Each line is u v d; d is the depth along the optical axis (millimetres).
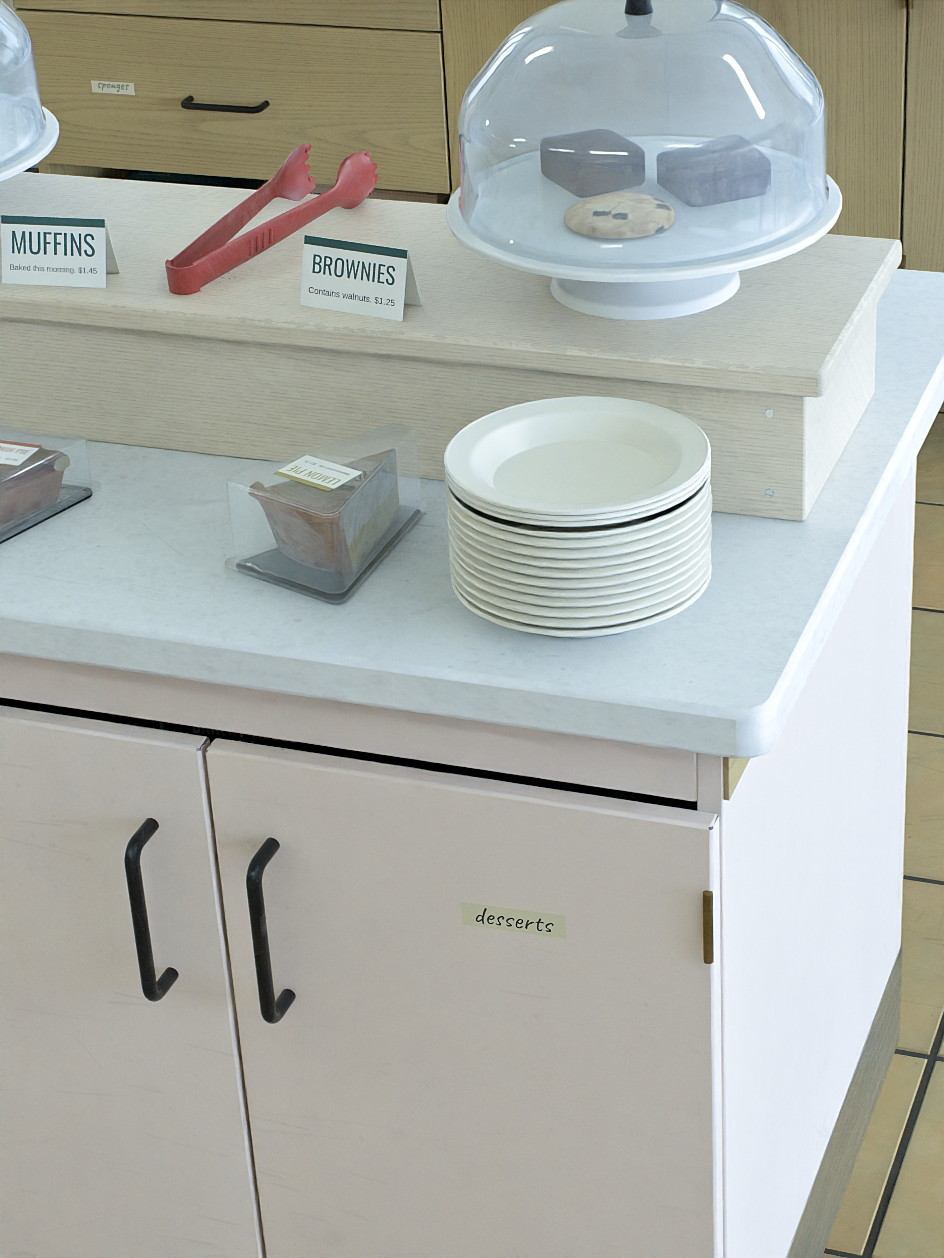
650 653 1672
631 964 1779
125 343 1941
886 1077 2697
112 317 1915
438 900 1810
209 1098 1980
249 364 1912
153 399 1956
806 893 2012
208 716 1827
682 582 1678
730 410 1795
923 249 3856
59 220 1939
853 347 1898
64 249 1942
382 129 4066
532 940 1798
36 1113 2054
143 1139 2026
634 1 1788
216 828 1849
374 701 1695
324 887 1840
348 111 4071
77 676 1851
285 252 1985
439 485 1898
